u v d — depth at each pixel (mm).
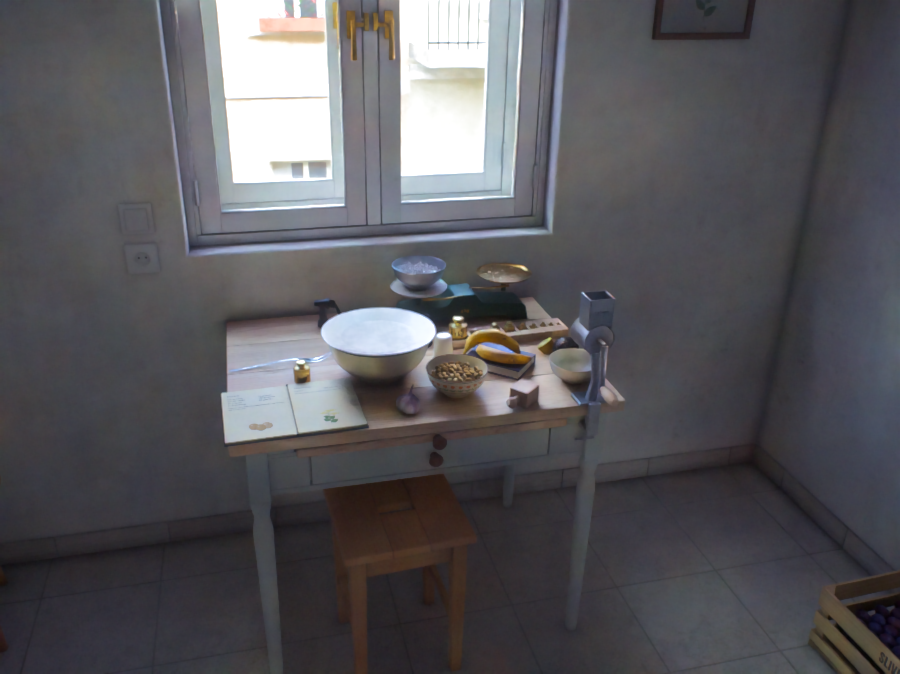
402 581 2448
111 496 2479
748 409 2955
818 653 2220
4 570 2464
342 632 2261
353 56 2147
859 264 2443
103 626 2267
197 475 2521
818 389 2671
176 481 2512
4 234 2094
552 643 2237
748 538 2657
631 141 2407
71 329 2237
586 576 2481
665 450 2940
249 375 2027
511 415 1884
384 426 1819
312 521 2687
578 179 2417
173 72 2096
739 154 2512
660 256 2596
